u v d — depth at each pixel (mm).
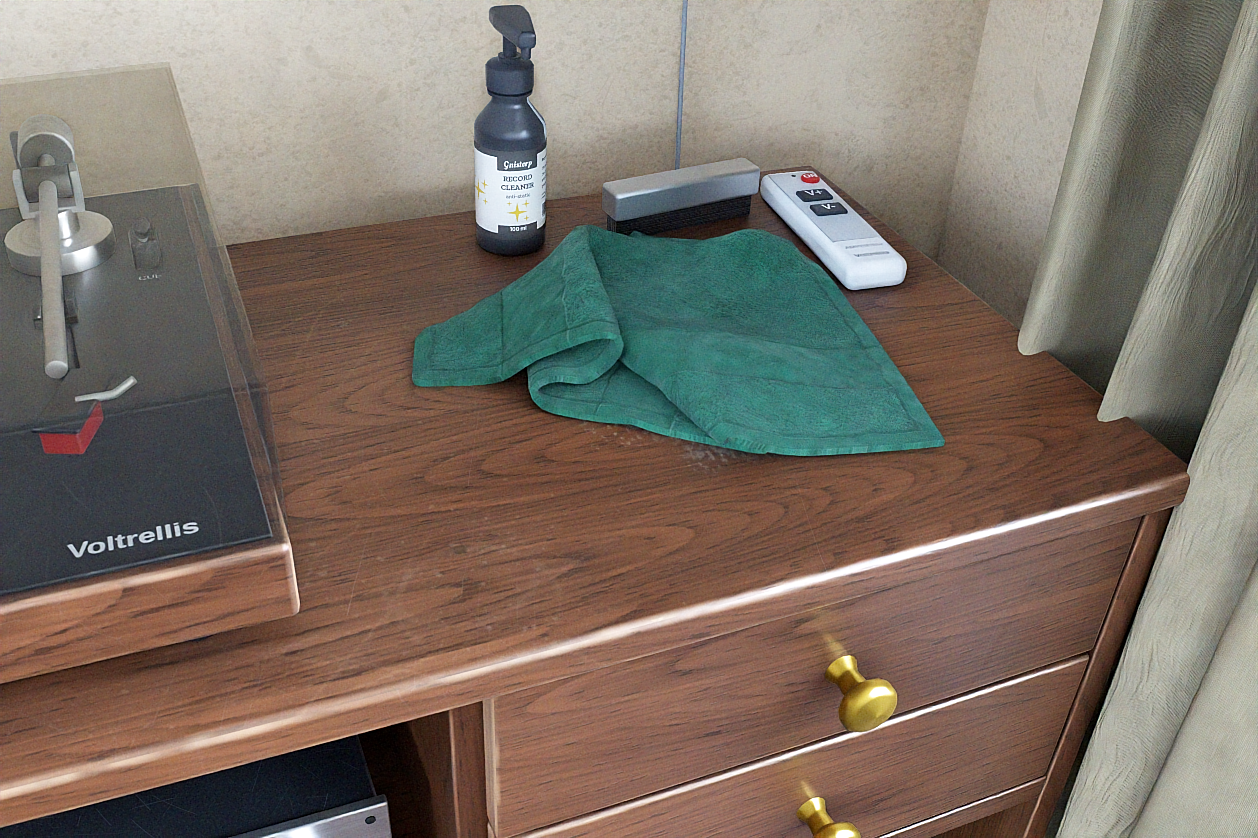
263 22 770
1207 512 620
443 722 556
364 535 550
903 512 580
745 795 628
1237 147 563
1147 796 739
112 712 459
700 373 629
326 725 471
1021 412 654
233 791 613
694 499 581
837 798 666
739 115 947
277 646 491
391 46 811
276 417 621
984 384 676
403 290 732
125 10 734
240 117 798
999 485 601
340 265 755
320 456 596
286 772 625
